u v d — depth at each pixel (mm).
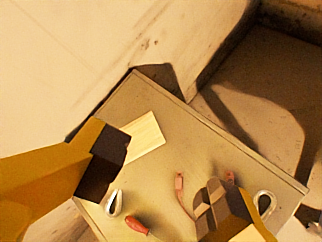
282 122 1129
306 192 413
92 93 619
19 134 510
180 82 1055
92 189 51
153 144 540
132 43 624
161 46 747
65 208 909
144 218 490
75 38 473
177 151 524
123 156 50
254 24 1408
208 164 490
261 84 1242
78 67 526
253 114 1192
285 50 1274
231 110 1240
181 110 563
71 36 463
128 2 526
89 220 529
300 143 1066
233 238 60
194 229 450
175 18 713
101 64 579
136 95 627
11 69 408
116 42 574
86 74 559
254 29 1394
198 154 506
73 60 503
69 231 1090
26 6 366
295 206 411
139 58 691
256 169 455
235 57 1361
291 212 409
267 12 1275
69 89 545
